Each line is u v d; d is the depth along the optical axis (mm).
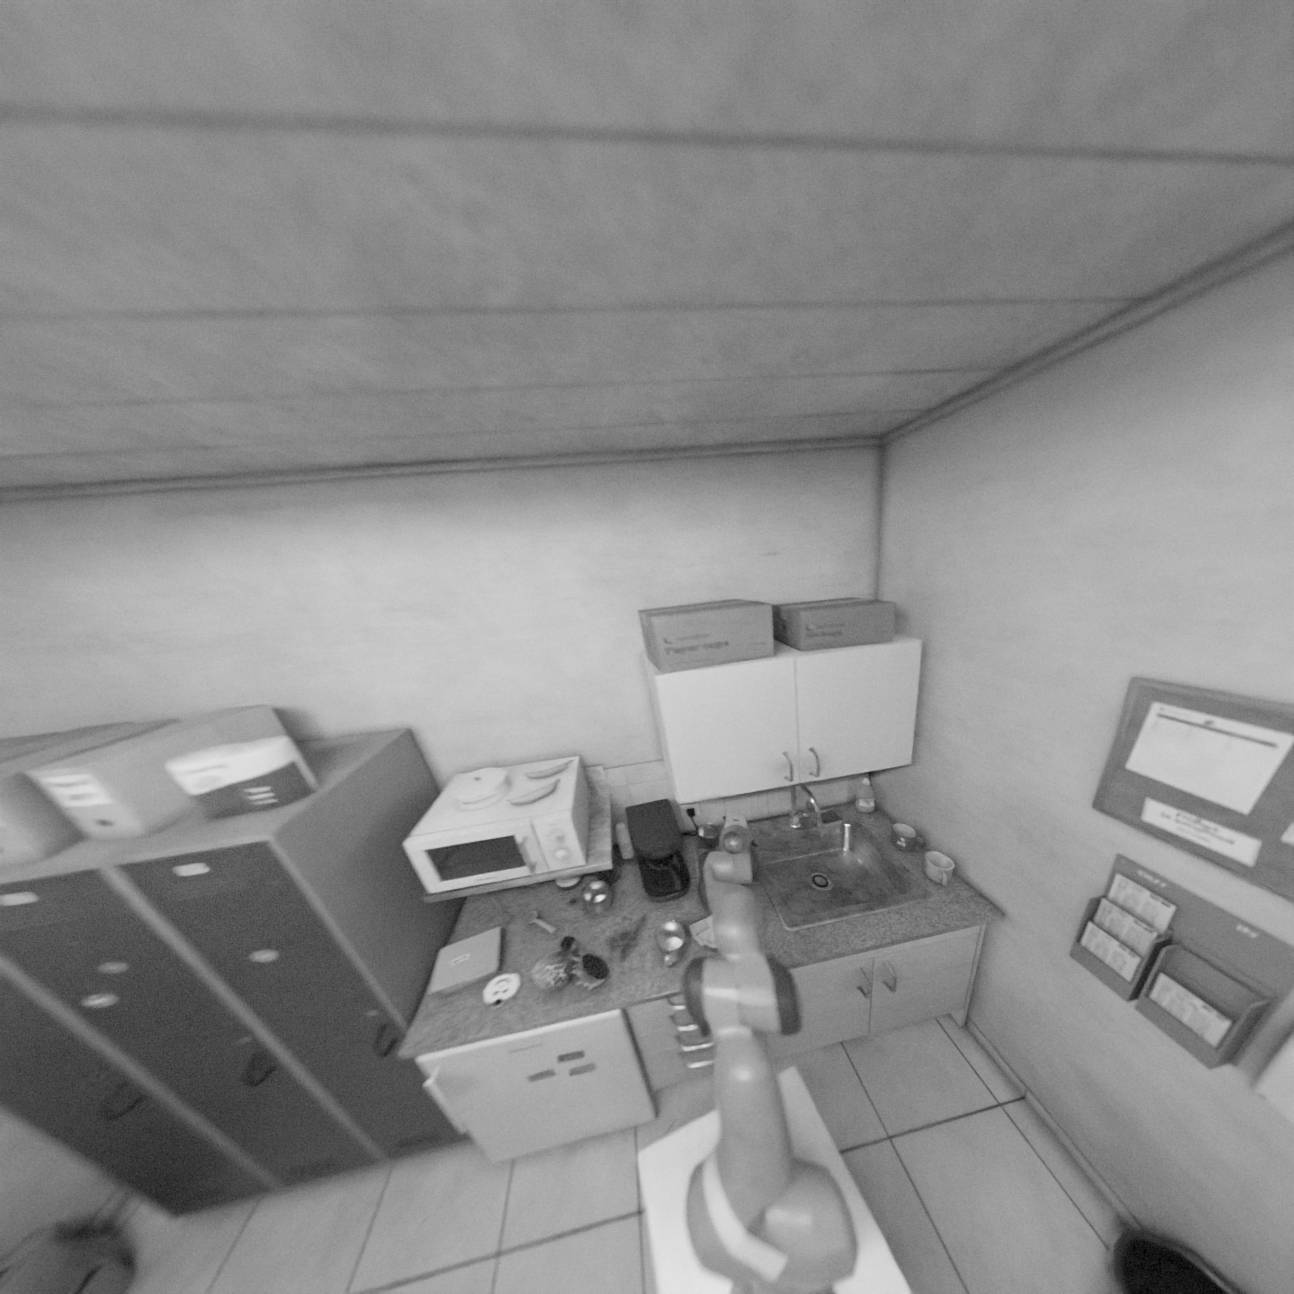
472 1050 943
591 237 389
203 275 388
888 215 397
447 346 538
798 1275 486
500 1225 1038
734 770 1154
